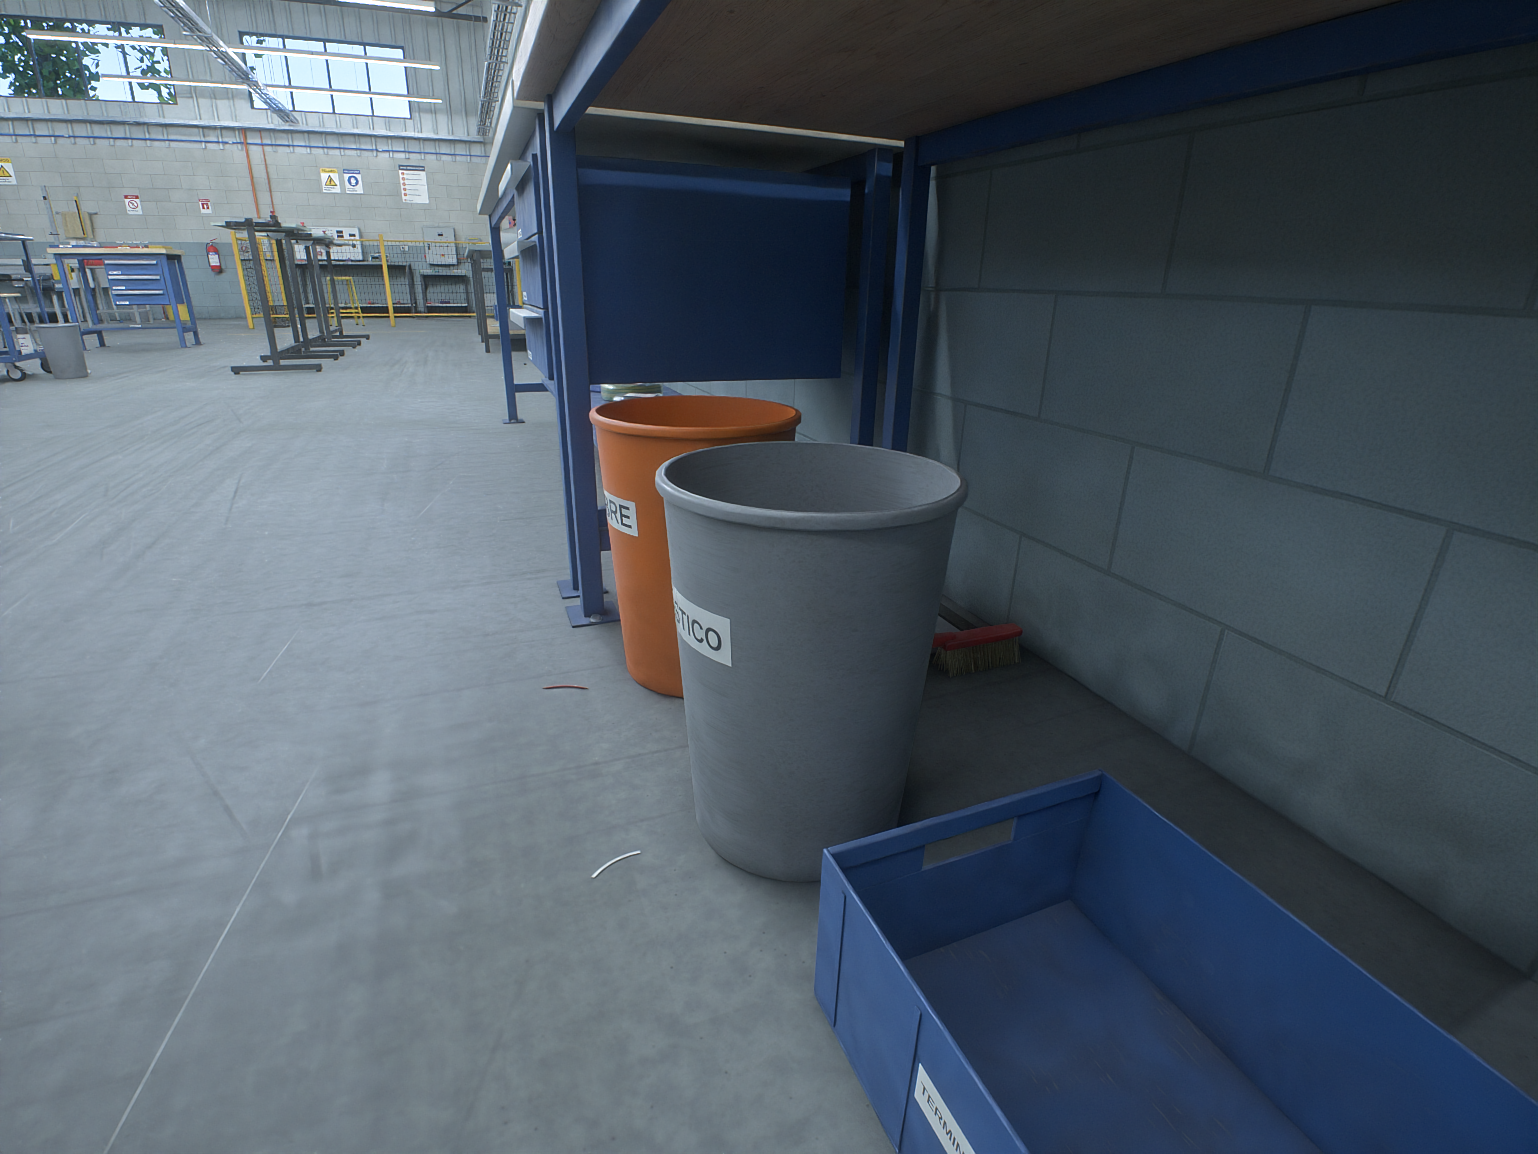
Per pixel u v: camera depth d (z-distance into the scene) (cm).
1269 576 86.8
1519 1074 57.4
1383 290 71.7
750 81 97.3
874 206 144.2
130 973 63.8
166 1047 57.7
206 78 1076.4
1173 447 97.1
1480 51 57.9
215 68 1076.4
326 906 72.3
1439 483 69.3
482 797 88.9
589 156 125.9
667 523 71.2
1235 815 88.6
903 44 80.6
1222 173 85.7
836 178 143.6
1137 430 102.2
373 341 752.6
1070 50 80.1
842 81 96.2
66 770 90.3
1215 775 96.2
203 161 1110.7
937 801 90.4
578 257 114.6
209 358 576.8
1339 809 81.9
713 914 73.2
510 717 105.5
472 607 140.7
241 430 299.9
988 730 105.4
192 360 561.7
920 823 61.8
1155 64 83.4
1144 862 65.3
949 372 140.9
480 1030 60.7
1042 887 72.4
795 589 62.5
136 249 625.0
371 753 96.4
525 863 78.9
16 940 66.2
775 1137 53.5
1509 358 63.0
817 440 198.8
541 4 73.8
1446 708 70.9
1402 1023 46.0
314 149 1160.7
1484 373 64.8
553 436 298.4
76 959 64.8
